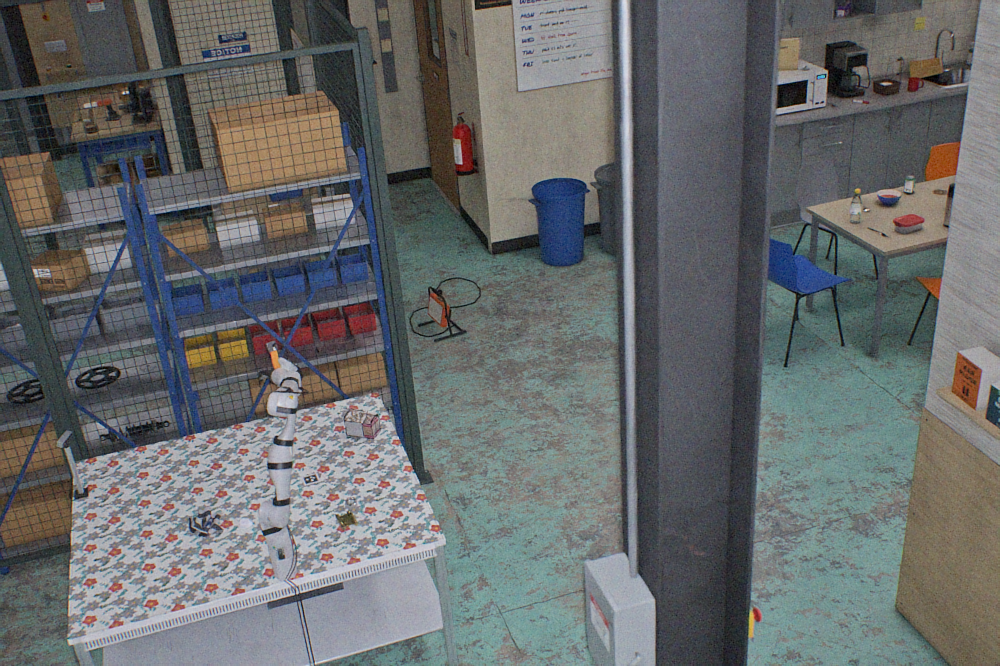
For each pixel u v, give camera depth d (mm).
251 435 5084
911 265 7769
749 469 2495
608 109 8234
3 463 5298
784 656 4577
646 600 2587
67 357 5061
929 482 4332
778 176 8266
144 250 5327
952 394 3868
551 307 7613
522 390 6650
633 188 2194
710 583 2752
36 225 4704
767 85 2066
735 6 2068
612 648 2641
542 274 8104
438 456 6088
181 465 4905
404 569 4906
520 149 8164
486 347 7169
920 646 4569
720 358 2438
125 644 4613
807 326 7091
